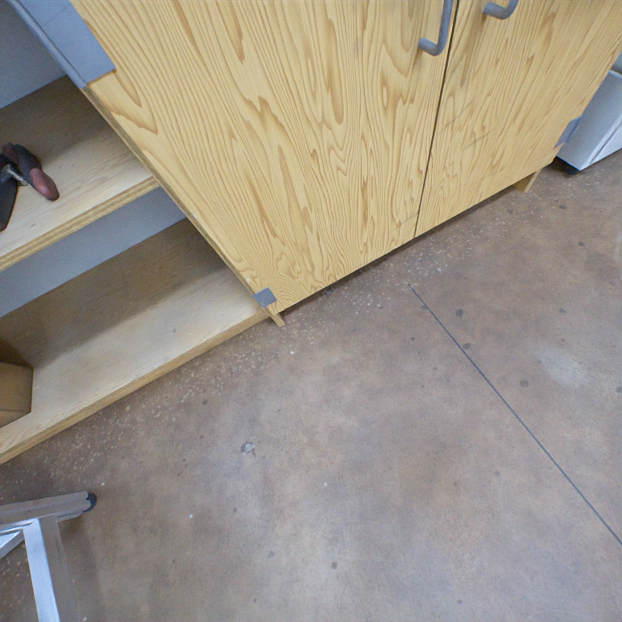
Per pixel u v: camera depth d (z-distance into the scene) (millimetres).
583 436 550
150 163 327
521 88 463
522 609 473
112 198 340
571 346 619
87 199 347
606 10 417
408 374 665
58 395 701
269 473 639
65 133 434
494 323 672
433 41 341
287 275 581
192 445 702
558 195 777
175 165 322
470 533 526
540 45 414
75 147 408
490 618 476
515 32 380
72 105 471
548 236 734
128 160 364
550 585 478
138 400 785
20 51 493
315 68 308
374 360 695
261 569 569
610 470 522
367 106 369
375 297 764
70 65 226
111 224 795
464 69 390
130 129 278
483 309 691
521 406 592
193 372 785
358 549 551
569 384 590
